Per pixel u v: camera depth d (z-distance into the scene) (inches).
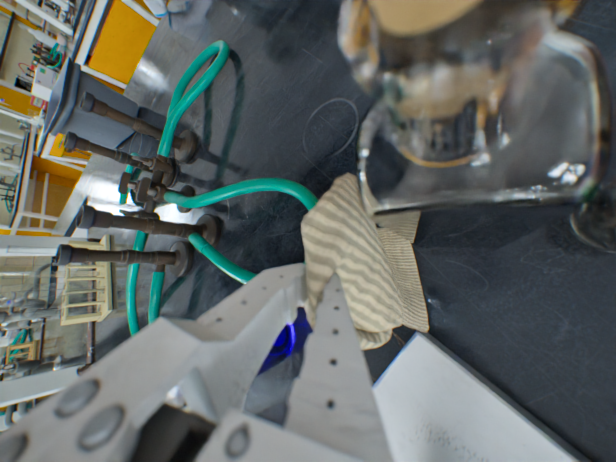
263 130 12.12
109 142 25.41
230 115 14.11
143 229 10.68
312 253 3.43
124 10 57.99
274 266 10.37
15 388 17.63
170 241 16.30
